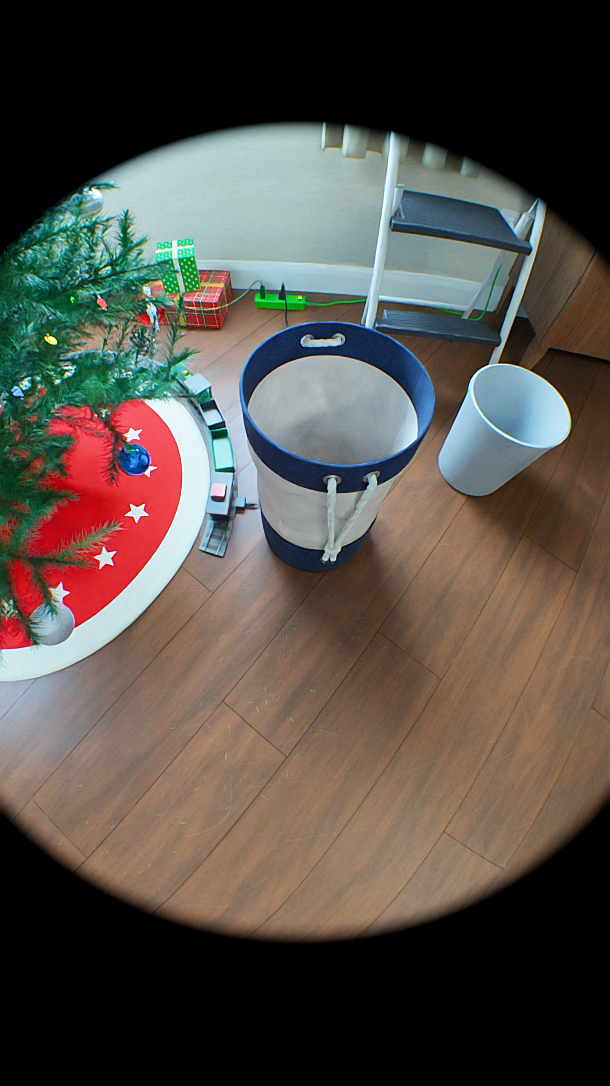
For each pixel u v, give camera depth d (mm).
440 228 756
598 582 916
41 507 444
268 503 681
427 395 521
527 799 705
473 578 910
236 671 802
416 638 845
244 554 913
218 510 869
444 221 773
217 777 714
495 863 648
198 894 615
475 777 726
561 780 719
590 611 883
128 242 542
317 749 744
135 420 1064
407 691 797
